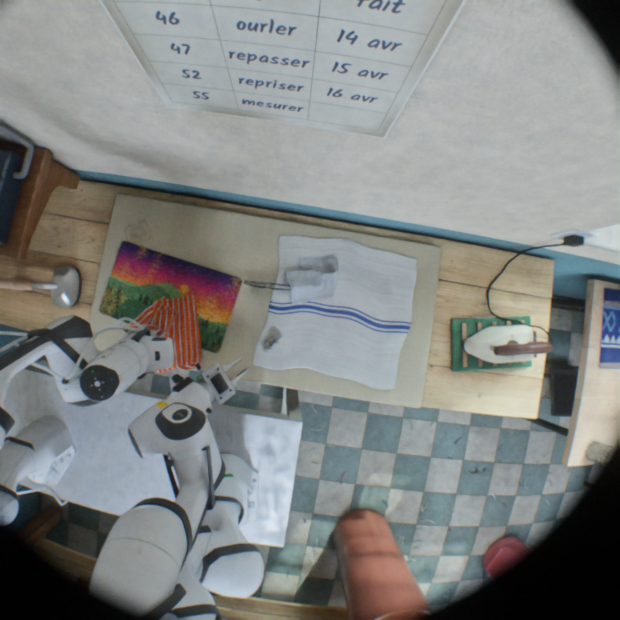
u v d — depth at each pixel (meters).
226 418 0.953
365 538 1.478
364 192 0.767
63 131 0.685
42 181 0.811
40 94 0.528
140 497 0.925
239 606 1.468
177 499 0.577
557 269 1.174
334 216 1.022
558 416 1.625
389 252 1.012
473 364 0.969
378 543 1.429
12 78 0.479
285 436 0.946
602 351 1.072
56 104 0.560
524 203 0.649
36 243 1.038
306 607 1.465
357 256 1.013
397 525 1.711
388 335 0.985
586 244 0.839
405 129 0.474
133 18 0.329
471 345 0.933
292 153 0.626
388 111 0.431
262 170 0.740
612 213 0.587
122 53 0.400
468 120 0.419
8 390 0.963
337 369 0.974
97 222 1.045
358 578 1.255
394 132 0.489
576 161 0.446
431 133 0.470
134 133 0.648
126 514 0.423
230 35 0.341
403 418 1.784
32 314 1.011
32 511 1.649
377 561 1.306
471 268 1.019
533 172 0.512
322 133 0.531
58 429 0.920
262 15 0.306
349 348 0.981
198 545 0.576
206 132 0.597
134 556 0.356
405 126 0.467
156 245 1.022
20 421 0.951
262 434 0.947
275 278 1.008
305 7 0.289
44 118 0.627
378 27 0.297
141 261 1.014
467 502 1.720
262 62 0.378
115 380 0.587
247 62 0.382
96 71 0.446
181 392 0.727
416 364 0.975
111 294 1.002
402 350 0.980
